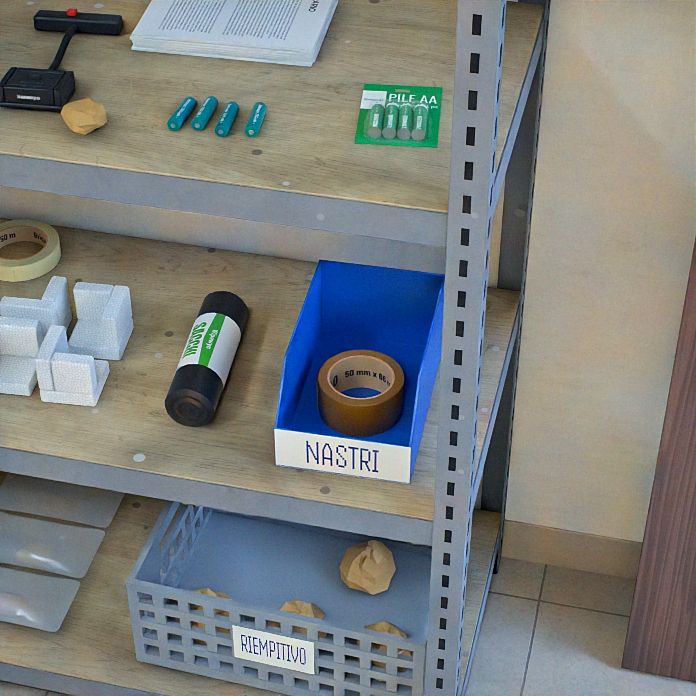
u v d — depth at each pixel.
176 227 2.174
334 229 1.541
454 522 1.757
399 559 2.271
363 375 1.925
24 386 1.920
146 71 1.704
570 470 2.286
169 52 1.734
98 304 1.993
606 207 1.986
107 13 1.807
